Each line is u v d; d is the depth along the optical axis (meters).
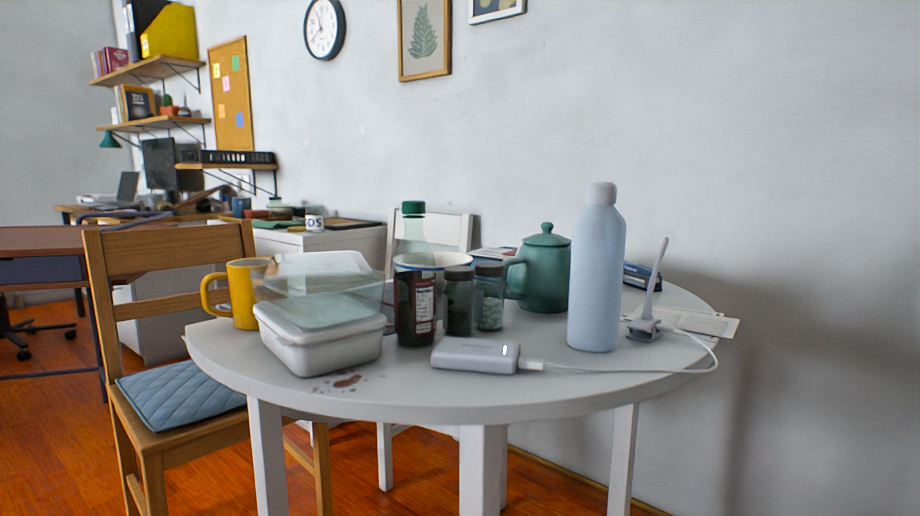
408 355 0.595
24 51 3.189
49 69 3.293
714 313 0.765
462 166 1.634
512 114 1.478
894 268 0.965
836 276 1.026
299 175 2.276
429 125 1.702
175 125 2.989
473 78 1.551
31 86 3.235
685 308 0.807
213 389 1.071
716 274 1.176
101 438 1.721
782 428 1.134
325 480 1.220
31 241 1.438
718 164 1.137
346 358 0.546
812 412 1.091
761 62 1.054
